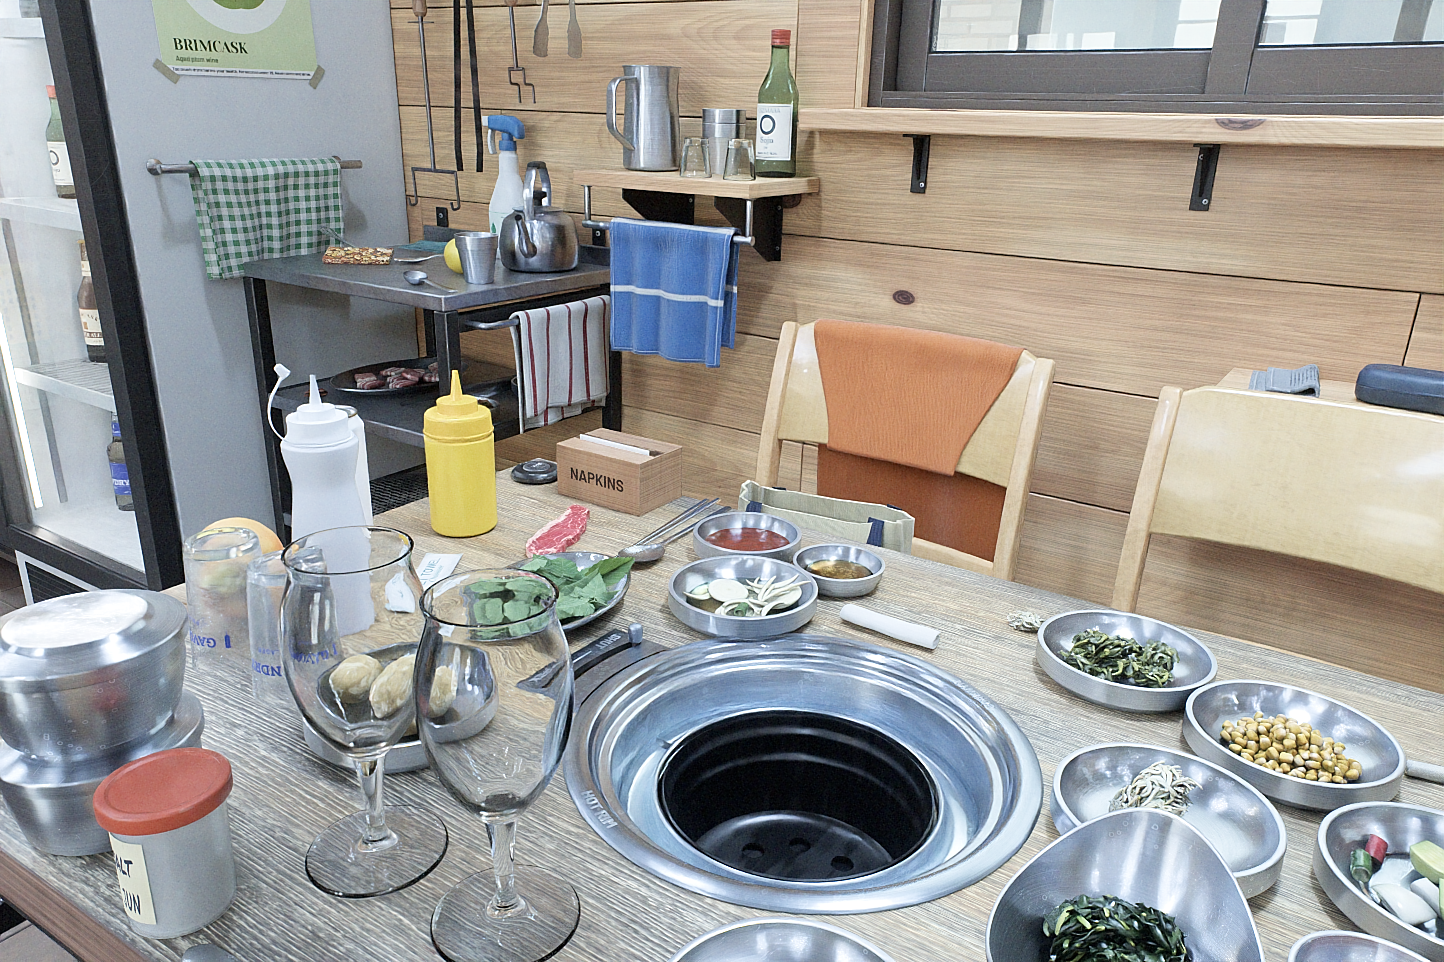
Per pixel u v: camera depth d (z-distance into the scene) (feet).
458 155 6.757
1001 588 3.352
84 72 5.594
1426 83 4.225
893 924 1.961
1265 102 4.517
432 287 5.651
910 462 5.096
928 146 5.266
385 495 7.013
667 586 3.299
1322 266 4.497
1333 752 2.483
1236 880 1.845
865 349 5.194
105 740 2.004
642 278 5.615
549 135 6.589
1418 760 2.523
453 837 2.158
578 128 6.451
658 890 2.027
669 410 6.654
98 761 2.024
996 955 1.782
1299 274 4.551
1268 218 4.558
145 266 6.047
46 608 2.095
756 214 5.677
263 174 6.282
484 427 3.542
